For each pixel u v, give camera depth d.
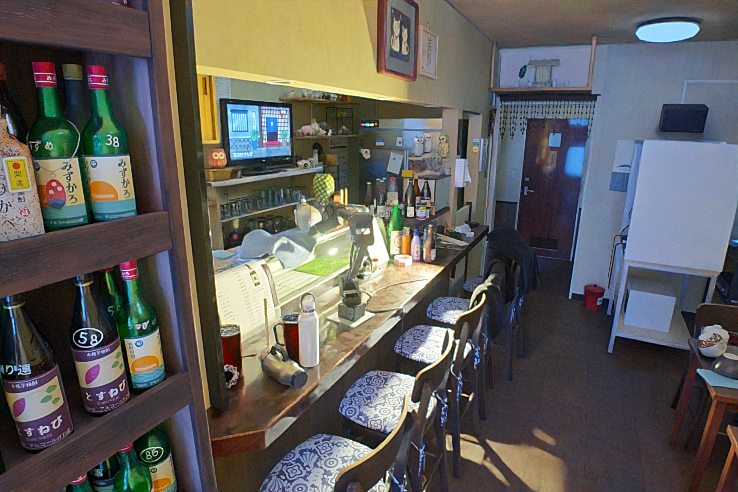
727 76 3.539
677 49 3.663
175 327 0.888
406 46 2.213
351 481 1.084
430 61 2.583
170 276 0.854
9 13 0.530
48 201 0.670
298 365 1.554
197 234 1.149
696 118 3.516
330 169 4.762
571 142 5.622
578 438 2.492
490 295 2.247
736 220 3.752
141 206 0.845
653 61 3.771
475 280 3.274
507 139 5.997
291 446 1.745
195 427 0.939
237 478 1.455
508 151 6.030
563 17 3.068
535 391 2.961
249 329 1.738
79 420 0.768
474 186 4.233
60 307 0.867
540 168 5.883
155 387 0.839
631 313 3.458
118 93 0.799
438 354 2.187
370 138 4.676
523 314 4.221
